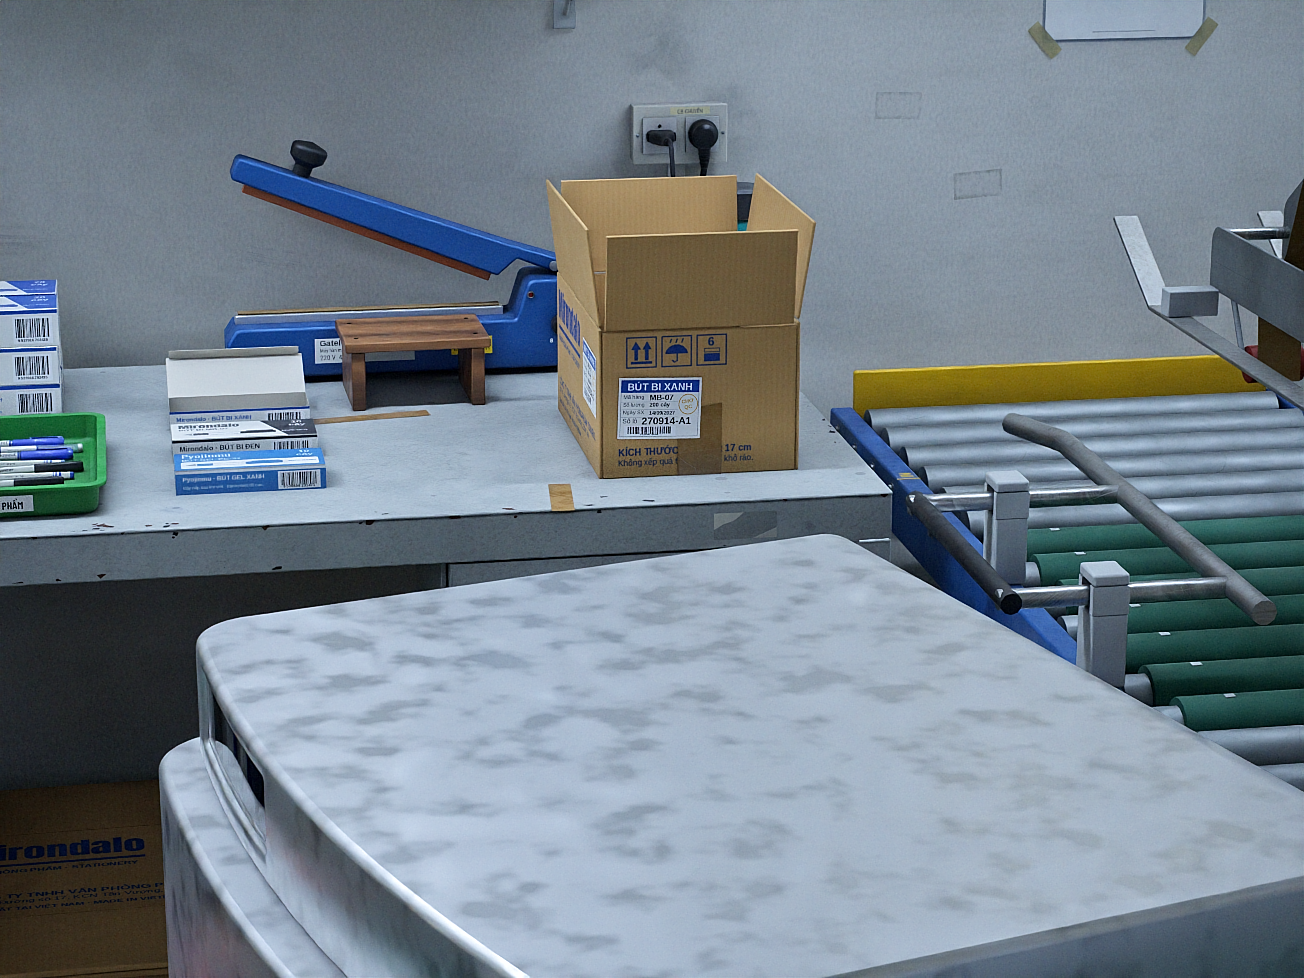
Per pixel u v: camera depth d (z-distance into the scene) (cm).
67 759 386.1
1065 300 393.0
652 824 180.9
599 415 320.0
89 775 387.3
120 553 304.6
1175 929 169.7
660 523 314.0
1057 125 386.1
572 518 312.1
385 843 178.0
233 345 358.9
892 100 381.3
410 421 345.1
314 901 184.3
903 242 386.8
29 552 302.9
